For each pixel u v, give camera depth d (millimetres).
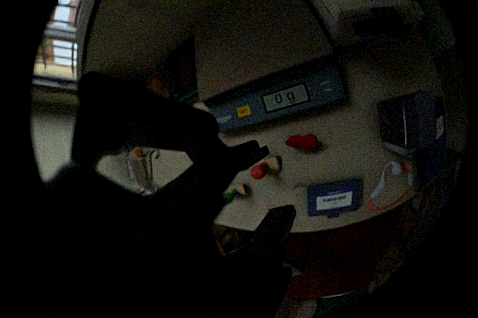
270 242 51
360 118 216
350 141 223
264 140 302
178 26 391
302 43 208
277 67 226
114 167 672
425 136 64
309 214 228
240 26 264
